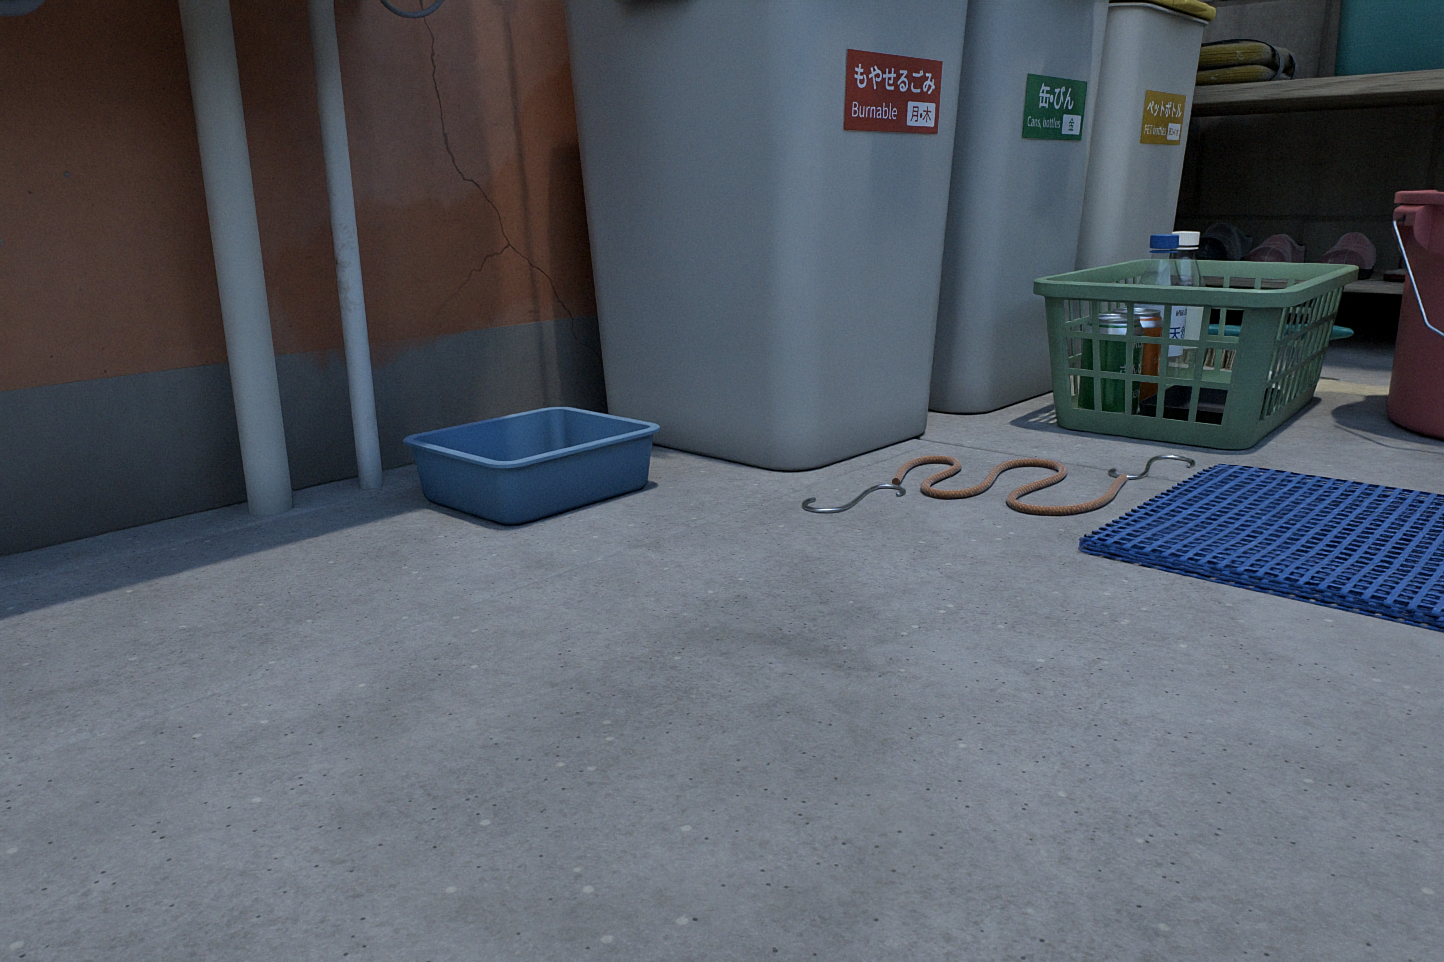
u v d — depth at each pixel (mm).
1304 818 477
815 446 1061
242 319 905
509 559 827
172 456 942
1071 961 392
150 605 746
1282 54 1731
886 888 434
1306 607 710
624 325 1163
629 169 1098
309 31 972
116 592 771
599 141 1118
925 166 1097
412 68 1053
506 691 610
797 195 976
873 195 1042
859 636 676
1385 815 478
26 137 823
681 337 1107
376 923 418
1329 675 613
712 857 456
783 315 1013
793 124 956
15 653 671
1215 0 2064
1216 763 523
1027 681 612
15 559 845
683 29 1003
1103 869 444
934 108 1085
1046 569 787
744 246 1018
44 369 858
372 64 1022
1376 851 453
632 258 1128
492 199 1147
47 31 822
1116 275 1375
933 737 552
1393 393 1212
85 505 896
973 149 1212
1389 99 1688
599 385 1303
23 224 831
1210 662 632
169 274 916
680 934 410
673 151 1050
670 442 1159
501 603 739
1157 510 892
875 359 1104
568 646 668
